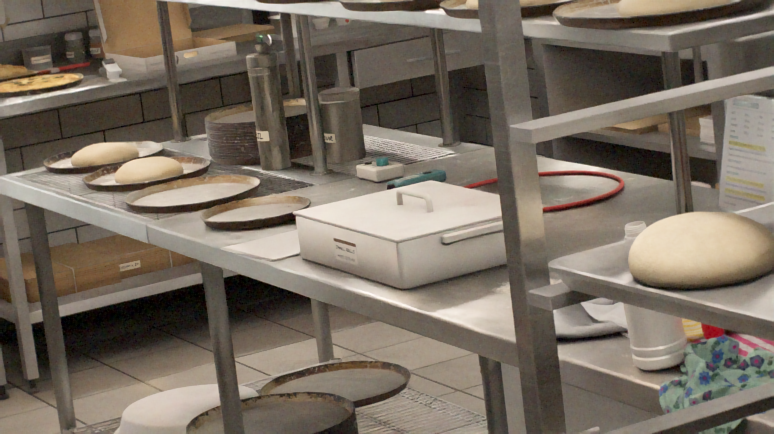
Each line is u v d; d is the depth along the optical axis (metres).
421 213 4.083
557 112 7.515
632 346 3.270
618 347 3.404
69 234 7.787
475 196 4.173
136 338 7.533
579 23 3.952
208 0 5.383
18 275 6.940
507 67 1.797
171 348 7.348
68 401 5.645
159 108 7.893
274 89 5.160
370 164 4.946
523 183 1.817
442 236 3.930
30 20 7.633
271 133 5.173
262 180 5.098
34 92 6.941
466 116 8.469
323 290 4.073
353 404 5.105
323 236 4.145
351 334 7.246
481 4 1.800
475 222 3.966
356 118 5.179
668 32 3.784
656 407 3.195
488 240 3.983
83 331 7.717
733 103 4.195
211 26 7.919
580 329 3.466
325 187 4.918
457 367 6.721
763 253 1.759
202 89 7.963
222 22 7.937
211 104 7.986
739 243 1.750
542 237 1.832
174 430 5.337
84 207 5.076
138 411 5.487
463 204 4.116
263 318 7.598
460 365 6.738
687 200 3.859
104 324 7.779
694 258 1.741
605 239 4.111
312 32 7.629
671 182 4.531
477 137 8.429
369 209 4.174
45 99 6.884
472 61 7.598
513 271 1.840
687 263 1.742
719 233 1.756
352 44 7.368
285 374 5.816
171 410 5.460
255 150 5.281
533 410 1.857
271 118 5.167
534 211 1.825
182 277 7.211
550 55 7.476
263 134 5.178
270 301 7.813
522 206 1.819
